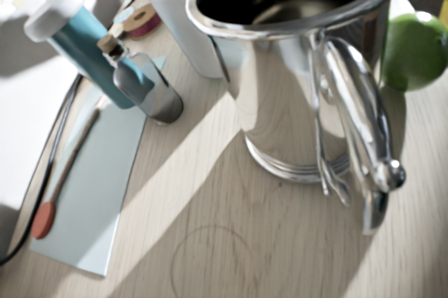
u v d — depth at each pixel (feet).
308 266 0.454
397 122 0.516
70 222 0.744
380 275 0.396
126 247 0.627
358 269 0.416
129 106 0.885
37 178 0.955
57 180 0.878
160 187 0.680
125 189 0.721
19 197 0.952
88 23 0.636
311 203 0.511
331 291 0.416
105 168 0.798
